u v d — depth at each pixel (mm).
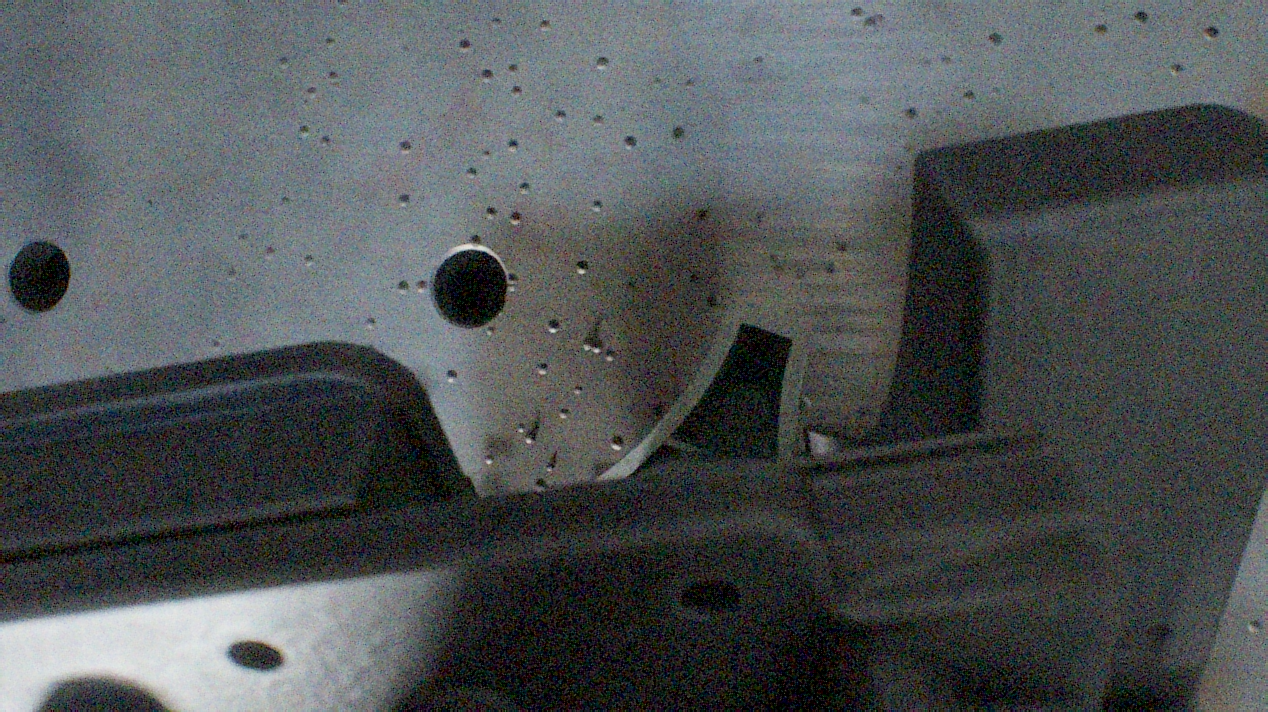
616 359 183
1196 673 75
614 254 184
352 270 194
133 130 204
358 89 195
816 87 179
